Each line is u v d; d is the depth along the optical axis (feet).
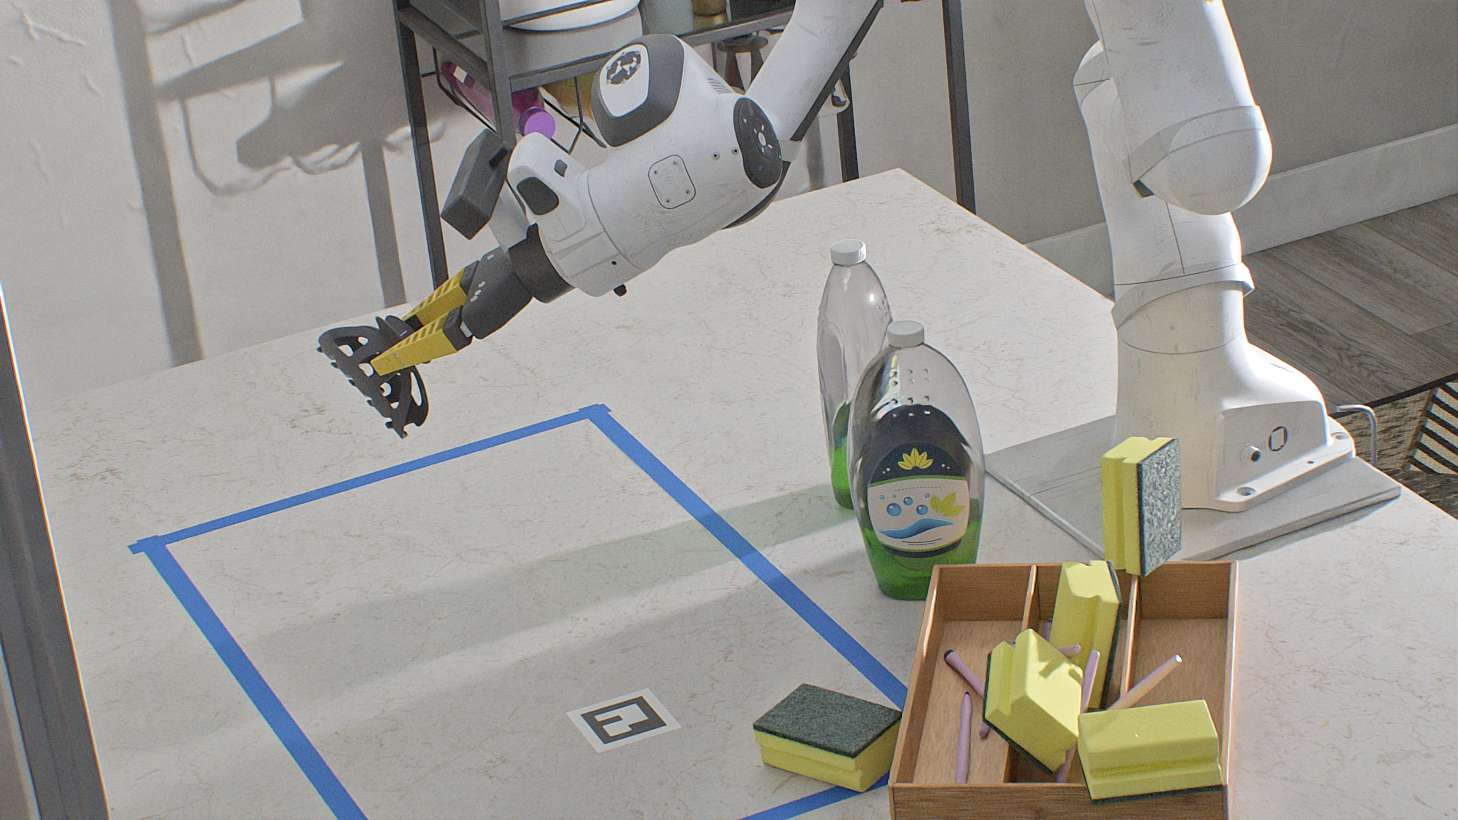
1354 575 9.283
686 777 8.682
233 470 10.556
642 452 10.394
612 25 14.747
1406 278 16.966
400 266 15.433
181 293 15.020
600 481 10.245
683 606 9.497
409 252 15.427
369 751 8.947
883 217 11.878
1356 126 17.469
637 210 8.307
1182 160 9.017
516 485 10.275
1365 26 17.260
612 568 9.739
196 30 14.600
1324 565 9.350
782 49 8.794
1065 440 10.119
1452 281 16.881
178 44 14.588
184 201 14.866
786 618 9.379
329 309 15.359
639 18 15.490
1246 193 9.094
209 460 10.638
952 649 9.086
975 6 16.228
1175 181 9.051
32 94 14.387
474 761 8.852
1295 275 17.127
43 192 14.569
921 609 9.351
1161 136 9.045
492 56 13.630
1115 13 9.087
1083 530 9.601
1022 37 16.404
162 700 9.294
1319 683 8.791
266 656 9.464
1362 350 16.270
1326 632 9.022
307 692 9.260
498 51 13.632
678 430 10.509
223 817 8.715
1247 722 8.655
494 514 10.116
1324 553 9.411
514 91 13.729
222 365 11.286
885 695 8.954
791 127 8.734
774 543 9.782
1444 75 17.595
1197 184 9.034
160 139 14.712
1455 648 8.879
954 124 14.707
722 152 8.224
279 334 15.298
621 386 10.836
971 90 16.391
